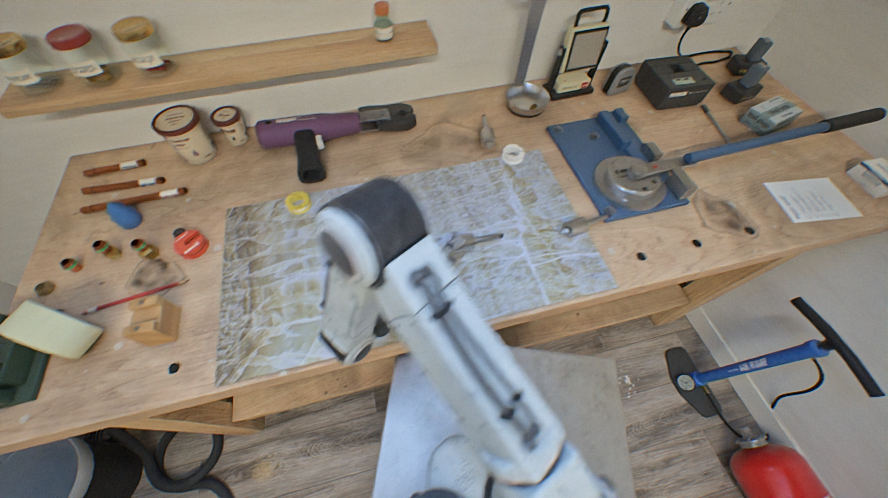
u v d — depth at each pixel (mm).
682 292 1247
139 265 648
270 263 644
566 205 709
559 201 714
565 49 788
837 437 1017
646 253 653
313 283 622
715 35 960
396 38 697
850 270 908
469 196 723
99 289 623
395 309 243
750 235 672
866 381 808
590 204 714
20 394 522
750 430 1234
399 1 696
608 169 712
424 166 773
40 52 624
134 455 1174
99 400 528
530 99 878
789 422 1141
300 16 676
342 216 216
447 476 389
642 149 756
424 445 564
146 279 633
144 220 702
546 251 653
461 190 731
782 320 1096
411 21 734
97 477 1004
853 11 804
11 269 1058
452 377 236
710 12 849
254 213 704
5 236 948
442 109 873
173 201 726
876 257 854
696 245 661
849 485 1012
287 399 1072
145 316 544
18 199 863
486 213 700
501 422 232
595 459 552
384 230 220
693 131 825
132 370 550
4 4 559
